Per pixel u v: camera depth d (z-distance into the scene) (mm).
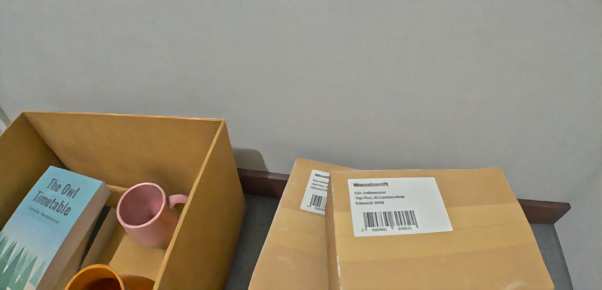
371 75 304
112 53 339
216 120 341
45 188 384
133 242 432
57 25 312
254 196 501
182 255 246
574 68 228
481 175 268
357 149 392
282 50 302
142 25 302
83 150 439
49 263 296
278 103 358
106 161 451
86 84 390
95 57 347
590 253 307
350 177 274
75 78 384
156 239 385
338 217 244
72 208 359
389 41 270
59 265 313
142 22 299
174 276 231
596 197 317
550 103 268
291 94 344
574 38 206
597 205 312
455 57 265
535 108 280
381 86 312
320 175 366
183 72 346
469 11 227
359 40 277
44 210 354
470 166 373
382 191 261
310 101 347
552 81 248
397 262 212
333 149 401
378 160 400
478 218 234
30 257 298
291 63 312
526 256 201
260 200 495
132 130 377
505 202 243
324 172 369
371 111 340
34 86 415
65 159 475
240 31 293
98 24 306
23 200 366
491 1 213
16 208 381
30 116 393
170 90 372
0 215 345
